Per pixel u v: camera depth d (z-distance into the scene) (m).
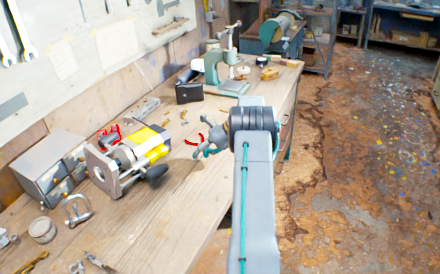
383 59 3.989
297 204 1.877
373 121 2.609
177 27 1.638
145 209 0.857
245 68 1.662
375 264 1.429
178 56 1.767
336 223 1.709
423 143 2.259
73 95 1.089
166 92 1.511
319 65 3.489
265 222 0.421
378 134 2.430
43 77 0.939
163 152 0.990
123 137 1.191
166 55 1.648
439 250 1.413
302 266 1.498
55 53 0.956
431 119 2.553
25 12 0.800
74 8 0.974
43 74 0.935
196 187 0.919
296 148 2.346
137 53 1.383
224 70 1.701
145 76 1.521
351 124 2.595
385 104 2.863
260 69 1.676
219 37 1.169
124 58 1.305
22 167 0.839
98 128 1.294
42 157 0.876
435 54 4.201
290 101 1.707
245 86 1.446
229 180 0.934
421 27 4.170
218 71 1.695
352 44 4.618
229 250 0.400
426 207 1.691
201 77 1.637
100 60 1.171
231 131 0.524
